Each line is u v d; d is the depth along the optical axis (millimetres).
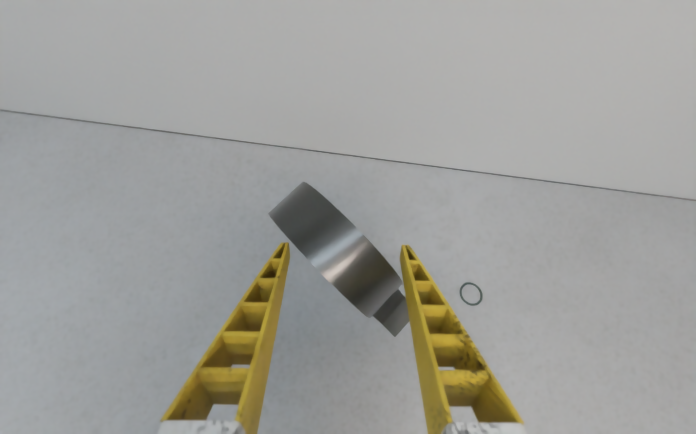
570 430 331
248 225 420
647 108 334
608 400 345
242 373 109
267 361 130
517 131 389
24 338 349
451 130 402
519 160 438
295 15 293
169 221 418
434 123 395
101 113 464
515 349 365
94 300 370
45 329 354
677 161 400
